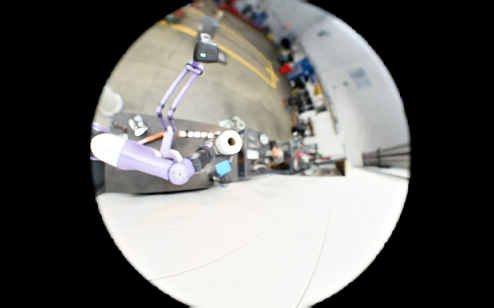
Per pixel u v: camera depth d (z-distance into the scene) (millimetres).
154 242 130
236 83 2051
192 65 225
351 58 2238
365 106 2419
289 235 234
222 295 59
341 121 3569
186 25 911
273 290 70
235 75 2049
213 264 129
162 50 762
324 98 4236
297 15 2732
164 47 768
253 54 2871
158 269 65
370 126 2351
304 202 479
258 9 2685
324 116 4372
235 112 1960
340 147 3689
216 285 78
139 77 624
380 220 113
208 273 102
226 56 1740
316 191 635
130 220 153
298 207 430
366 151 2572
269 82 3339
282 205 484
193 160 188
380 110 1804
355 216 208
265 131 2649
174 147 432
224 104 1774
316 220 281
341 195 444
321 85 4250
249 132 1112
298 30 4187
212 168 587
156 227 192
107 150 50
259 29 3893
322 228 225
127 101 570
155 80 828
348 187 545
